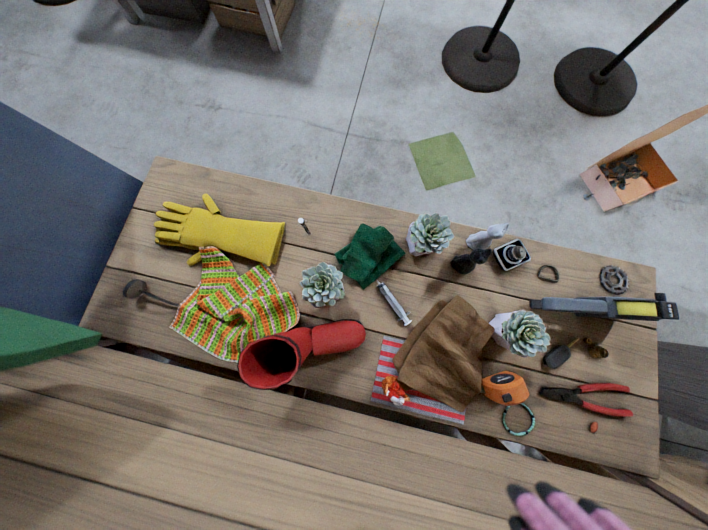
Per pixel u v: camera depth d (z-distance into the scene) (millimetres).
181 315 536
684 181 1327
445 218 494
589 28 1539
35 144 427
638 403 517
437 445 436
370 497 281
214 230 558
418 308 553
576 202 1297
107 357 469
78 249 527
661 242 1256
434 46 1500
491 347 537
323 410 464
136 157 1330
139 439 285
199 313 535
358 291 560
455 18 1547
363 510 261
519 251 540
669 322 1174
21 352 197
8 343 199
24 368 369
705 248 1251
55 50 1471
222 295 538
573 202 1297
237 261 572
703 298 1199
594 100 1389
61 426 276
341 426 422
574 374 527
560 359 520
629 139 1378
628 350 538
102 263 582
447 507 294
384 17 1544
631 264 578
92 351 479
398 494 296
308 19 1535
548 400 517
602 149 1363
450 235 493
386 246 549
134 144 1346
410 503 286
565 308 466
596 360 534
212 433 325
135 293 528
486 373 526
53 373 374
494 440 802
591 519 142
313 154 1343
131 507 208
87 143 1345
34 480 211
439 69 1465
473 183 1315
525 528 149
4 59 1455
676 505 427
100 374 403
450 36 1517
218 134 1363
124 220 610
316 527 229
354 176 1318
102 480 226
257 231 561
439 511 285
